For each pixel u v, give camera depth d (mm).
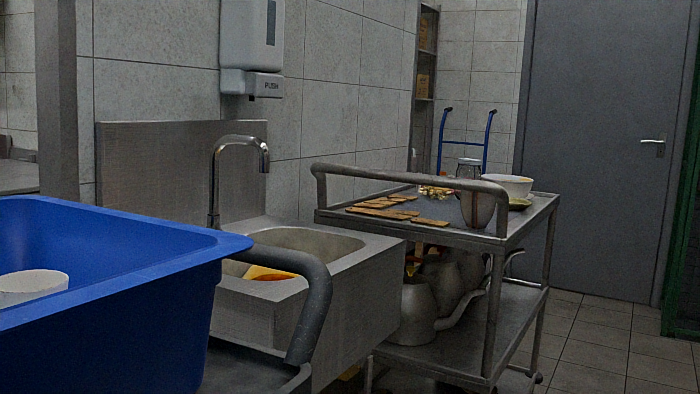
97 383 407
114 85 893
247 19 1041
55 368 370
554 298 3435
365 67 1655
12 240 658
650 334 2917
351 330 947
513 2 3514
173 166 1011
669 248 3232
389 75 1808
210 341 616
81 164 859
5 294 502
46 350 356
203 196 1091
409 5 1878
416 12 1938
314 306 580
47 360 362
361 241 1096
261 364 584
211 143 1092
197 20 1036
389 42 1777
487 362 1235
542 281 1921
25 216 664
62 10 793
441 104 3836
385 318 1074
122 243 595
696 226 2872
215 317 794
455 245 1233
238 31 1055
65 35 803
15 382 343
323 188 1381
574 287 3562
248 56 1053
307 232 1168
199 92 1066
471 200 1311
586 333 2900
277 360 575
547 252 1899
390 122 1862
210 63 1082
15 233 659
